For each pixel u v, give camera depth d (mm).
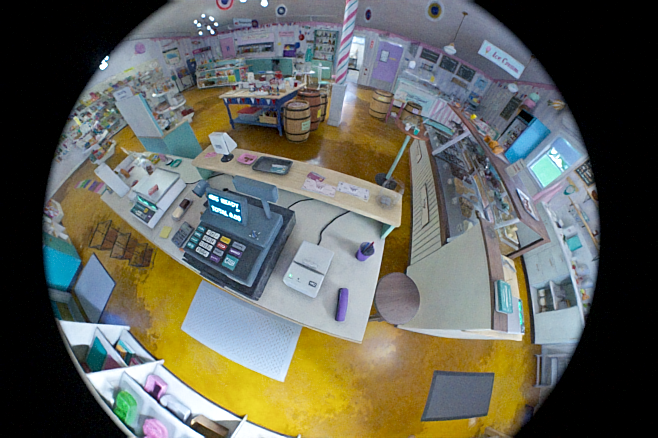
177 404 753
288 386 1121
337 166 2467
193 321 1280
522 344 1246
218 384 1034
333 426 949
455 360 1249
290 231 802
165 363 1010
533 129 1740
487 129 3533
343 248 807
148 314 1201
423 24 2140
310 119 2462
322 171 799
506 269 848
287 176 764
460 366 1210
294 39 4519
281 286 696
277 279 709
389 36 3598
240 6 2205
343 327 634
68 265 945
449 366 1222
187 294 1395
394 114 3425
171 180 793
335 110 2840
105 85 2078
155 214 736
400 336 1399
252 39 4596
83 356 486
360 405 1061
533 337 1232
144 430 381
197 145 1961
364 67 5028
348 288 716
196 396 872
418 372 1212
